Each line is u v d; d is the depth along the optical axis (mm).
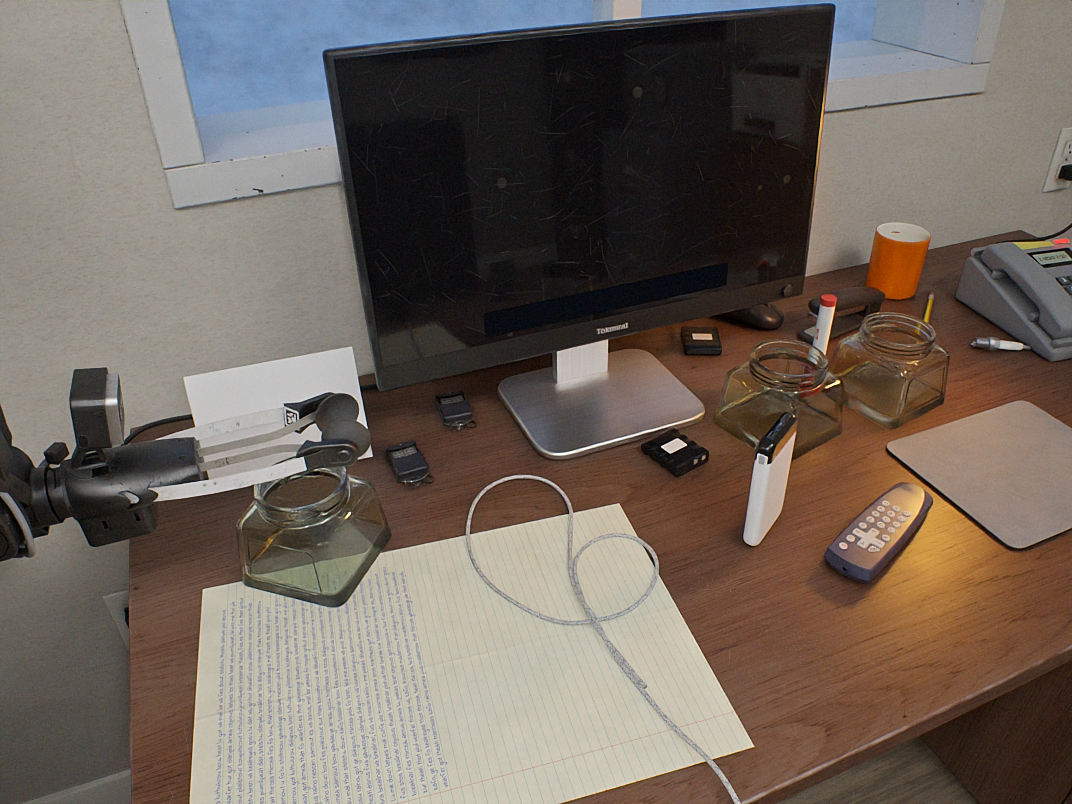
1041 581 746
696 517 833
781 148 894
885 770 1372
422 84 717
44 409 948
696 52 802
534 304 864
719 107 841
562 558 787
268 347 1020
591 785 593
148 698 663
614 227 859
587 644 701
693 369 1069
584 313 894
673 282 921
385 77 702
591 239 855
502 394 1011
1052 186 1431
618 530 818
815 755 608
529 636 709
